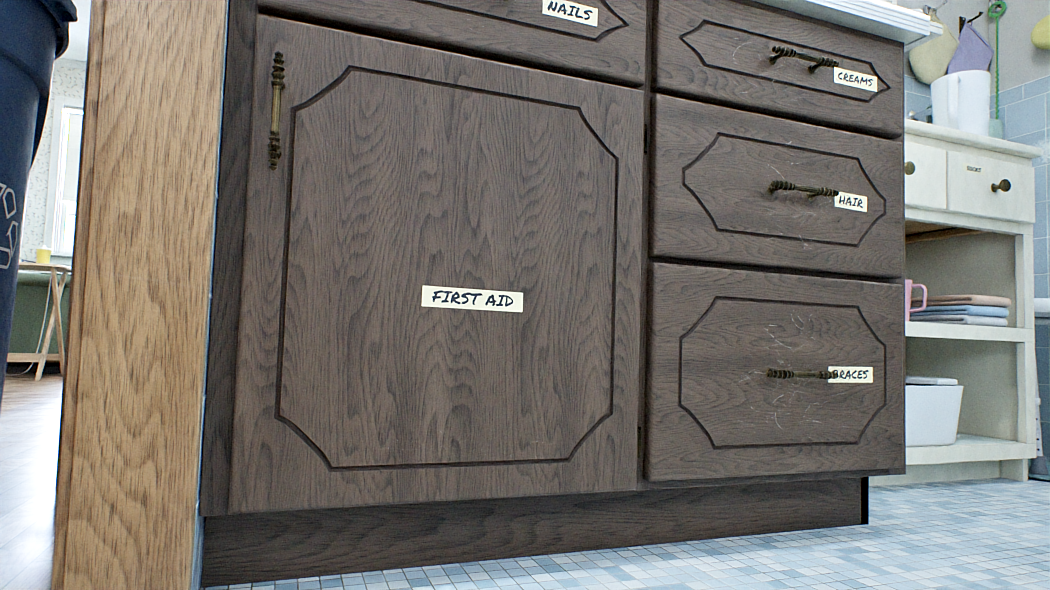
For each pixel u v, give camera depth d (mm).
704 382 861
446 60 750
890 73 1015
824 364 939
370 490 697
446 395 733
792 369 917
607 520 900
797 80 944
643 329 854
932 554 923
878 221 991
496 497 751
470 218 752
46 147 4812
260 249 668
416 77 737
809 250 938
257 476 657
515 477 758
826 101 963
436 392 728
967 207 1412
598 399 803
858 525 1067
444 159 744
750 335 893
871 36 1033
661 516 932
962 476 1498
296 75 688
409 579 760
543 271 783
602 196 817
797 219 933
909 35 1035
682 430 845
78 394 576
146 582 588
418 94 736
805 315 930
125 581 582
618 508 908
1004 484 1459
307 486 674
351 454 692
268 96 677
